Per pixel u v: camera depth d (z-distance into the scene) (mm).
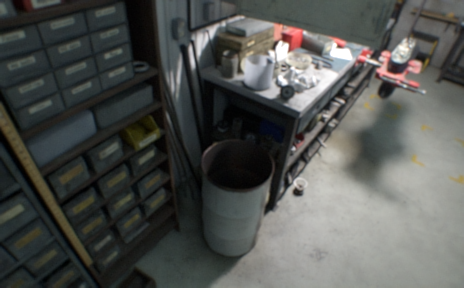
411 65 2029
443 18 3879
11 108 763
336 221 2101
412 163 2636
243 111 2292
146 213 1528
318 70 1928
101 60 941
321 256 1881
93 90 968
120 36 955
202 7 1603
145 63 1152
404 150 2776
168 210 1768
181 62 1675
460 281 1770
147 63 1171
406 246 1957
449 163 2670
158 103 1251
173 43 1555
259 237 1970
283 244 1939
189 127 2049
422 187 2405
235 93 1757
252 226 1671
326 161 2585
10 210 842
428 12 4045
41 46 760
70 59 836
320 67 1920
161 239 1910
